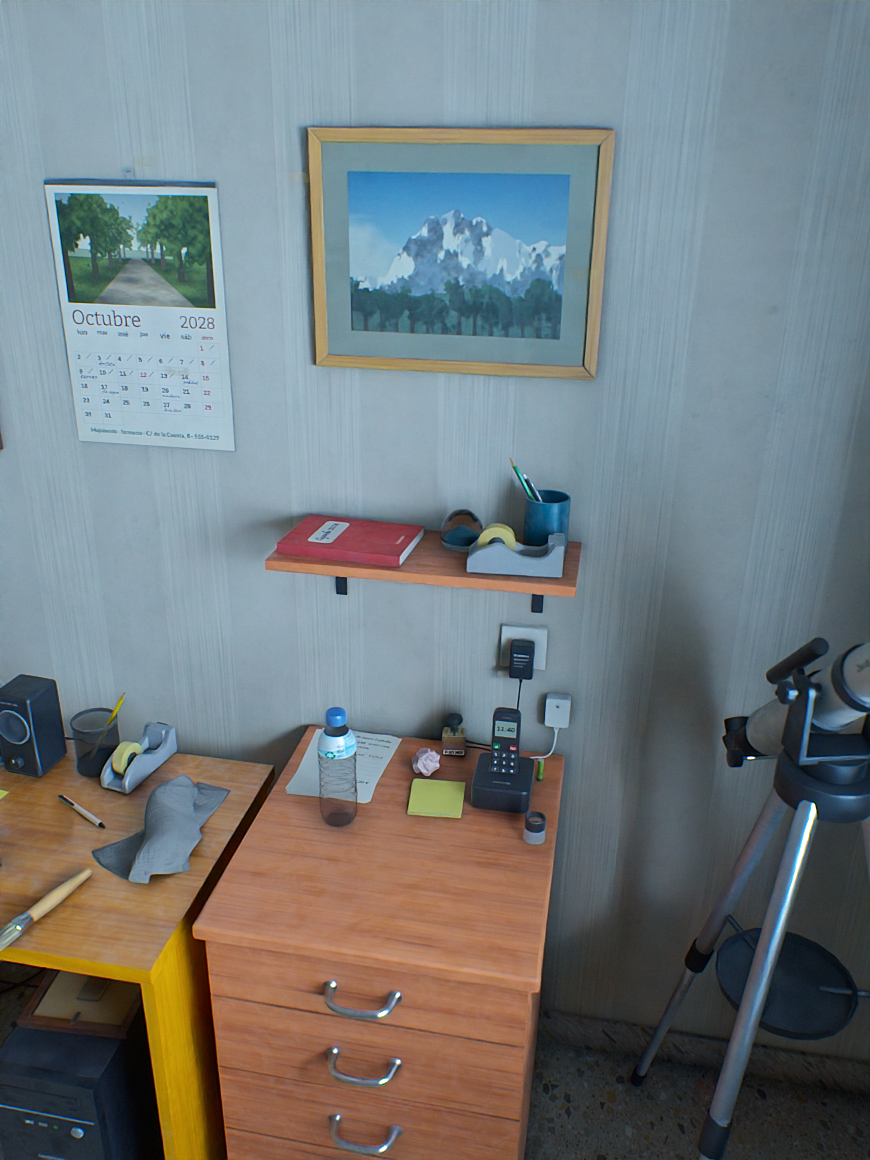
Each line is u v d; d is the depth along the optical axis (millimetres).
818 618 1602
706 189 1386
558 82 1370
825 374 1452
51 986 1655
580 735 1775
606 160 1379
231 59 1441
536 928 1366
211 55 1444
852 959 1851
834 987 1445
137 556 1809
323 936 1346
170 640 1868
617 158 1393
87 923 1390
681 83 1341
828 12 1277
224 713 1911
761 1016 1393
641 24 1323
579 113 1380
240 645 1842
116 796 1672
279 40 1418
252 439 1672
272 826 1570
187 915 1423
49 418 1732
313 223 1493
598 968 1979
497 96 1392
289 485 1692
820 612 1597
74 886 1444
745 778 1744
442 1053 1379
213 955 1391
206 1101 1595
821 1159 1828
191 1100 1527
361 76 1416
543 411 1556
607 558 1632
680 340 1473
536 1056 2032
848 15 1274
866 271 1388
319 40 1408
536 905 1409
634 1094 1952
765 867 1809
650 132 1372
